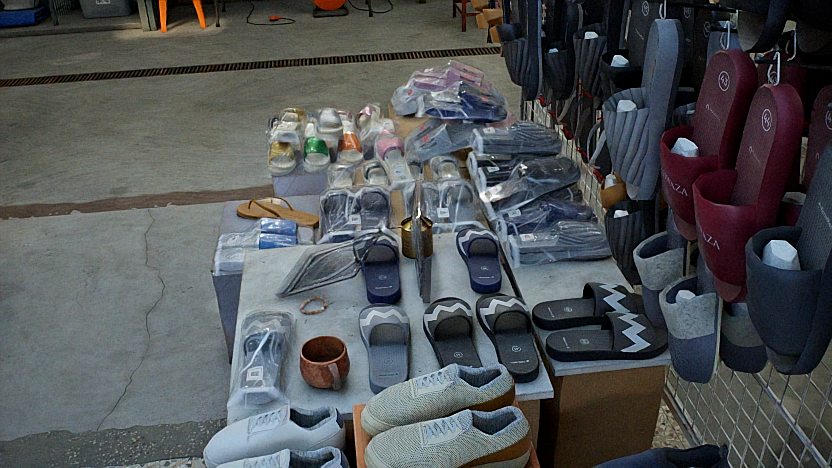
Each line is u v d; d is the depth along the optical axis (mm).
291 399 1463
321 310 1706
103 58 4834
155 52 4911
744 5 834
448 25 5283
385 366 1506
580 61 1567
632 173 1193
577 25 1884
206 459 1296
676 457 1191
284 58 4713
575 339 1608
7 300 2491
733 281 953
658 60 1077
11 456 1883
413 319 1676
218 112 3935
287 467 1198
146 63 4710
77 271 2637
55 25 5452
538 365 1490
